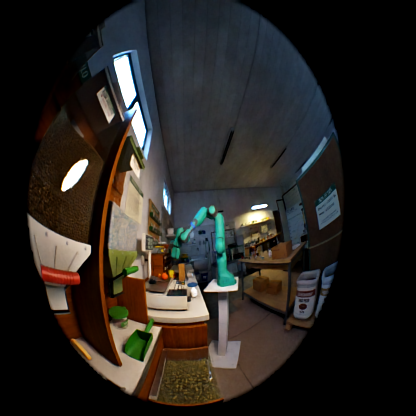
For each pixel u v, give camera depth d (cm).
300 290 30.9
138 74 74.0
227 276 80.2
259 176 400.7
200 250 392.0
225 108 176.4
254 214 440.1
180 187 446.8
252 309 110.4
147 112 122.0
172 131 224.8
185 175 378.2
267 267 112.6
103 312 12.5
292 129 158.6
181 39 68.3
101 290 15.1
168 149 270.4
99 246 18.8
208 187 465.4
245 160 316.2
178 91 148.7
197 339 32.0
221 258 90.4
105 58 18.1
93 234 19.7
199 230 419.5
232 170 365.2
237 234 411.0
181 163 323.1
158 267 102.6
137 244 87.2
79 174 13.7
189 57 96.3
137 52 50.5
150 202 131.6
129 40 28.3
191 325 38.2
